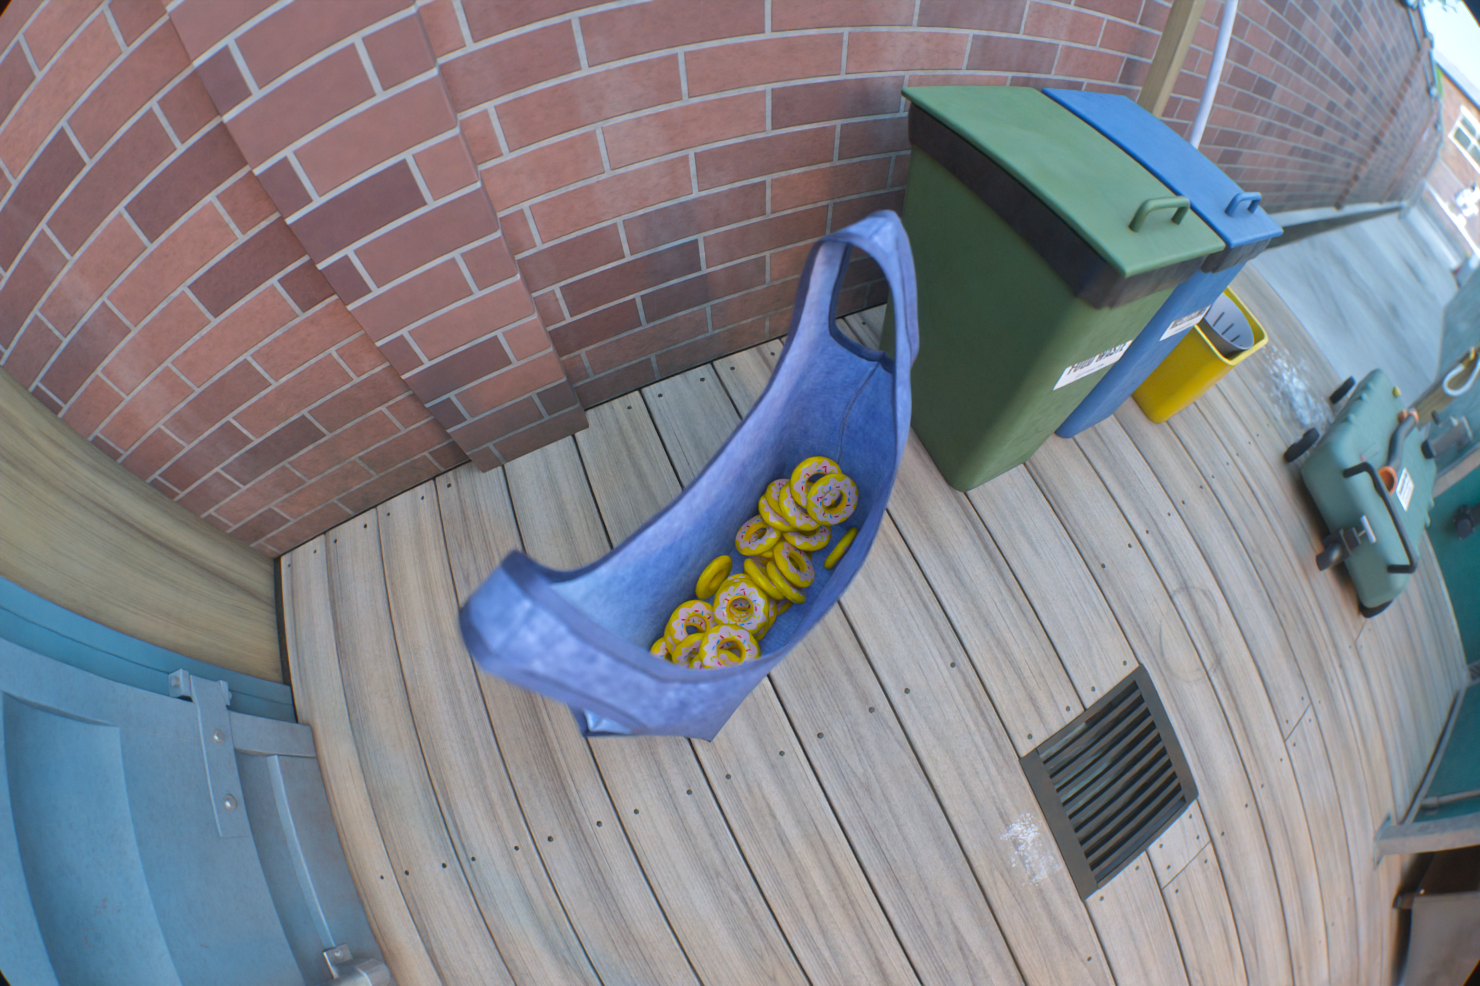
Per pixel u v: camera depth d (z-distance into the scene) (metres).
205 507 0.658
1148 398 0.914
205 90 0.233
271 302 0.486
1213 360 0.703
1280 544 0.799
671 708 0.355
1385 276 1.406
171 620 0.516
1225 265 0.464
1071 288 0.448
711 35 0.474
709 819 0.681
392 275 0.526
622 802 0.693
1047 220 0.426
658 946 0.593
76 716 0.234
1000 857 0.624
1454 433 0.584
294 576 0.852
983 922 0.579
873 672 0.785
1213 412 0.947
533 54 0.417
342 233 0.445
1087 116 0.510
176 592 0.548
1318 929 0.376
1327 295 1.205
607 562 0.428
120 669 0.362
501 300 0.643
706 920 0.611
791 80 0.563
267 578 0.825
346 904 0.541
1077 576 0.809
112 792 0.245
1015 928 0.567
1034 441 0.790
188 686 0.464
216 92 0.228
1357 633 0.672
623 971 0.572
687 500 0.505
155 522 0.535
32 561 0.246
